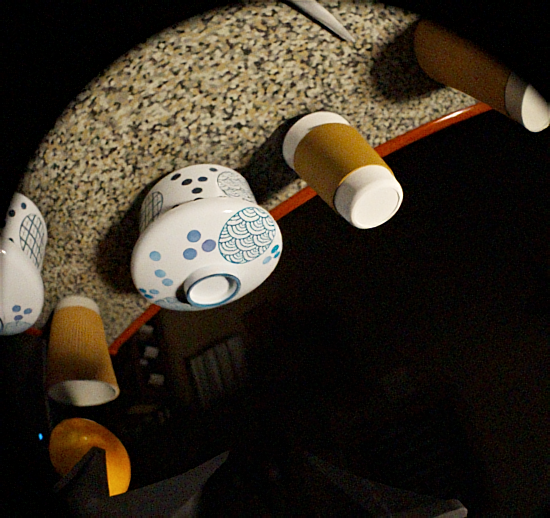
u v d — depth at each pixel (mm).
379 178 164
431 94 207
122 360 1762
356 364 1151
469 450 875
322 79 174
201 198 173
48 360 207
